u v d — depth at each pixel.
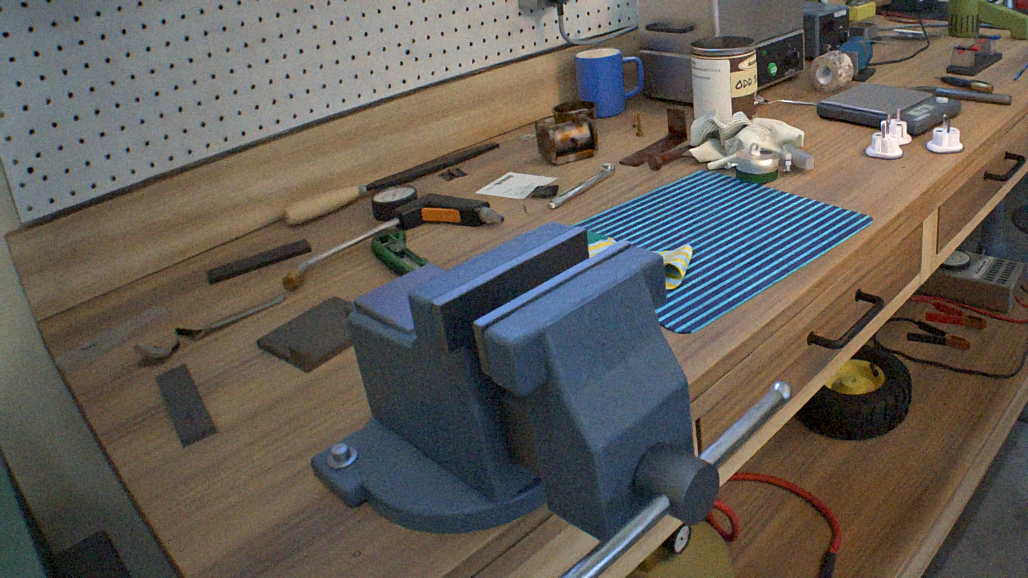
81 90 0.734
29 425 0.735
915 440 1.661
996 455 1.928
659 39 1.365
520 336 0.388
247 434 0.570
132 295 0.785
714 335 0.710
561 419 0.408
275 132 0.954
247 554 0.453
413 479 0.502
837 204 0.970
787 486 1.536
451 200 0.959
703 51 1.212
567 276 0.443
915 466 1.585
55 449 0.761
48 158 0.712
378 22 1.058
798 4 1.484
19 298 0.717
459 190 1.059
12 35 0.664
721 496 1.530
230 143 0.903
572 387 0.406
